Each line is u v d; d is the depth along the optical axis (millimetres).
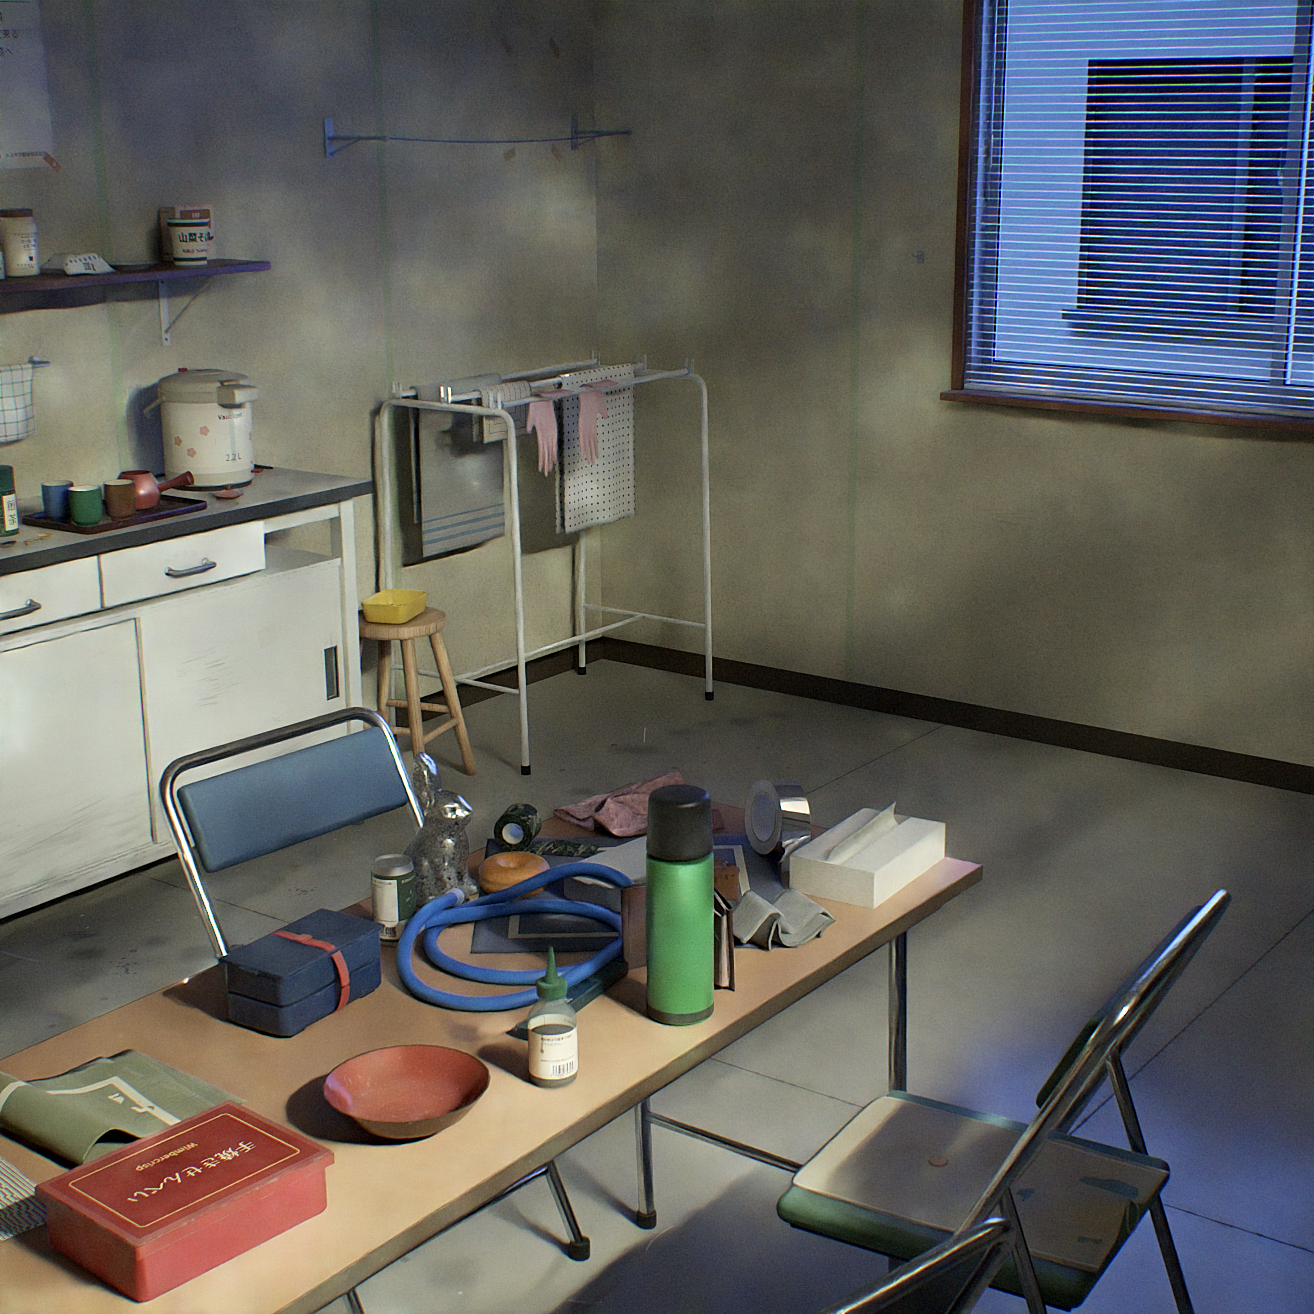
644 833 2864
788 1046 3773
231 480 4629
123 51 4592
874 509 5705
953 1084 3623
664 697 5998
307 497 4581
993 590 5537
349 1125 2051
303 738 4765
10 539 4118
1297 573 5022
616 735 5639
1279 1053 3734
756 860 2759
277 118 4991
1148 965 2229
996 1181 2164
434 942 2458
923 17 5289
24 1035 3835
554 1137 2027
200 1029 2266
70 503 4178
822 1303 2964
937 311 5452
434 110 5433
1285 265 4895
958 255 5366
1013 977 4065
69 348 4596
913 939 4252
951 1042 3785
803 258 5664
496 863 2643
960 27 5234
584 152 5969
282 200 5045
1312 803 5061
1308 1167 3334
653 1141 3430
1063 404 5213
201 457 4590
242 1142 1892
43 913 4416
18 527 4173
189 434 4577
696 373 5965
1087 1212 2332
